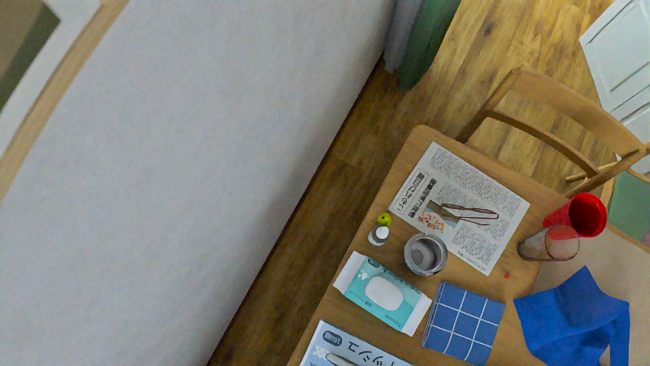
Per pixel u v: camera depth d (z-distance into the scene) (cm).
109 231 47.3
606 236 98.3
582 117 102.6
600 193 172.1
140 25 35.3
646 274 96.3
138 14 34.3
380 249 98.2
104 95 35.6
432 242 92.8
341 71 120.7
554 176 173.5
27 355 41.1
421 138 103.5
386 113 179.0
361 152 175.7
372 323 95.0
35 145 30.4
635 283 96.0
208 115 56.3
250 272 144.6
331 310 95.6
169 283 74.5
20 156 27.1
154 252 61.9
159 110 44.9
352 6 96.7
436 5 123.0
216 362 159.7
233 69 56.5
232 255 108.1
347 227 169.6
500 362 93.2
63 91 28.3
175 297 81.6
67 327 47.6
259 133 79.7
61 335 46.9
